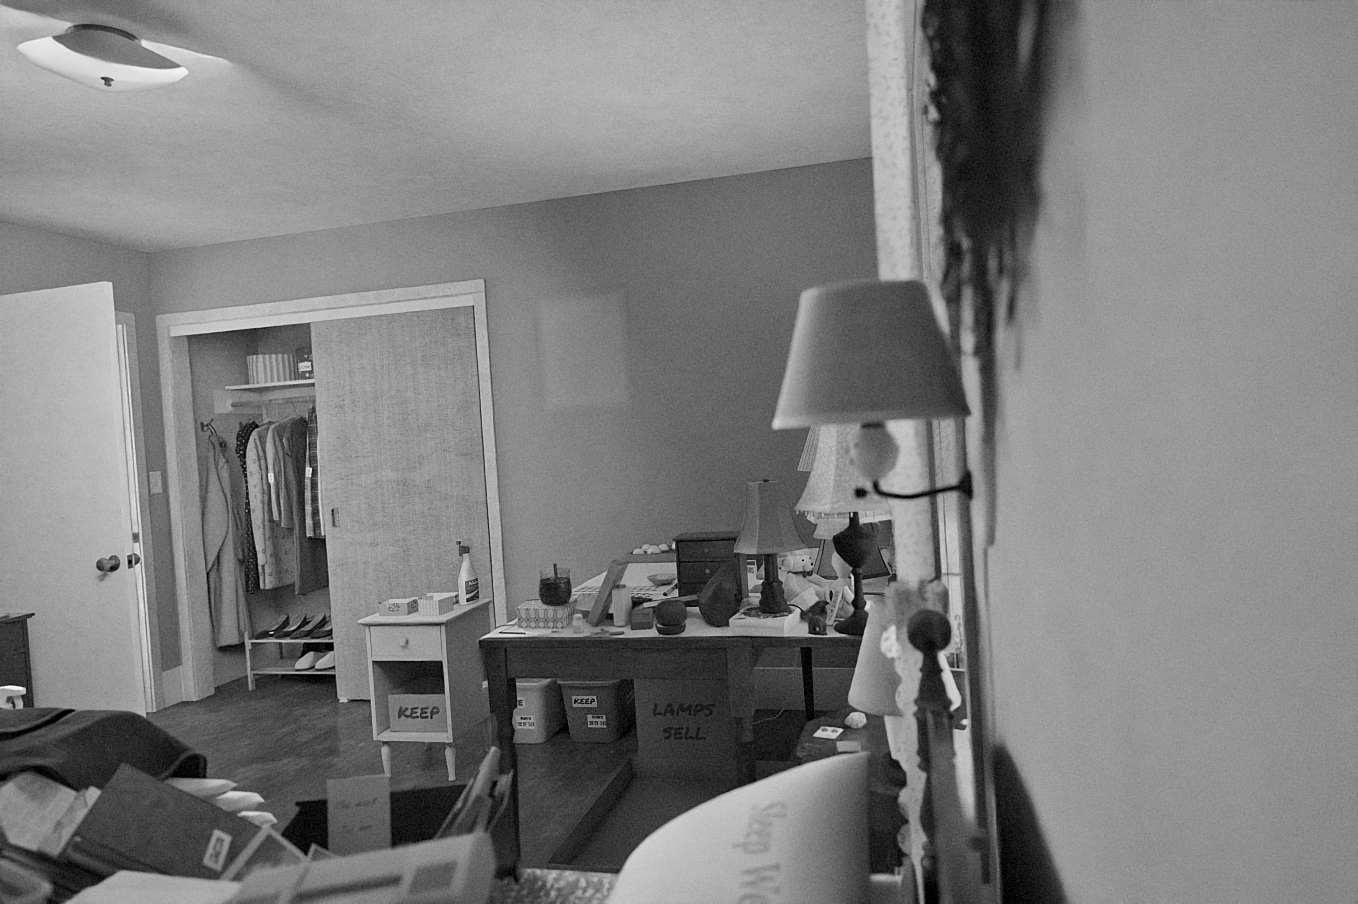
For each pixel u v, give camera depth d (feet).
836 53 8.878
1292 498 0.747
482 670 7.698
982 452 3.307
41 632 11.716
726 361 13.086
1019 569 2.645
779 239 12.834
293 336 17.762
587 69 8.882
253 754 12.541
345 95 9.148
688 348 13.215
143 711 11.398
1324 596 0.699
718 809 3.774
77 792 4.802
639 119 10.400
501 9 7.532
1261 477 0.809
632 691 12.794
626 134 10.895
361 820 4.862
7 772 4.561
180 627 15.513
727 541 8.206
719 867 3.189
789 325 12.845
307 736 13.185
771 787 3.876
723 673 7.104
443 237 14.098
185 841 4.548
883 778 5.466
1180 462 1.044
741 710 7.053
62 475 11.512
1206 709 1.001
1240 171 0.816
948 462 7.656
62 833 4.291
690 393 13.233
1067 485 1.781
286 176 11.695
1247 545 0.852
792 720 12.530
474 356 14.097
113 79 7.621
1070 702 1.893
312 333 14.782
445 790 4.940
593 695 12.042
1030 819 2.734
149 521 15.090
